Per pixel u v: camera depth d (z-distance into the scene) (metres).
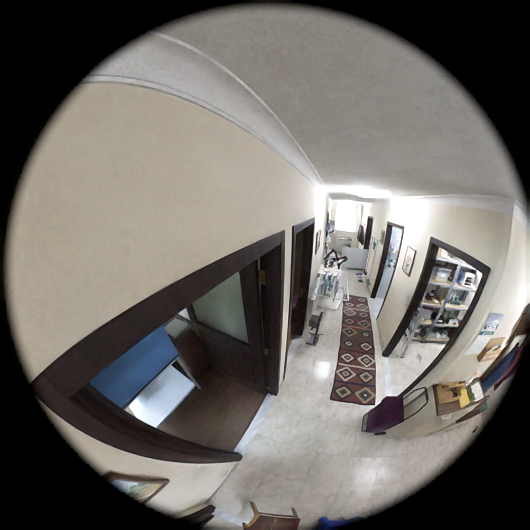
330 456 0.770
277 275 0.907
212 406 1.435
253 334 1.147
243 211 0.478
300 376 1.911
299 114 0.365
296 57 0.108
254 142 0.442
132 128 0.116
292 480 0.546
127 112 0.089
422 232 1.399
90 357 0.104
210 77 0.148
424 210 1.304
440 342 1.742
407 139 0.318
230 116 0.294
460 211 0.616
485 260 0.353
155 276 0.242
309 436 1.070
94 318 0.129
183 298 0.300
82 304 0.111
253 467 0.719
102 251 0.142
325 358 2.169
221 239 0.406
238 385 1.782
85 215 0.104
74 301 0.098
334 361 2.090
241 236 0.493
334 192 2.946
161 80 0.089
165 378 1.512
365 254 5.179
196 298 0.336
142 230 0.203
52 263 0.062
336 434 1.028
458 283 1.398
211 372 1.944
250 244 0.547
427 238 1.277
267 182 0.591
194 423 1.155
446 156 0.255
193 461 0.258
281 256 0.862
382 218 3.270
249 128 0.381
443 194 0.775
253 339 1.175
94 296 0.132
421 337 1.973
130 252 0.189
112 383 0.572
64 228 0.075
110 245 0.154
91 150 0.073
